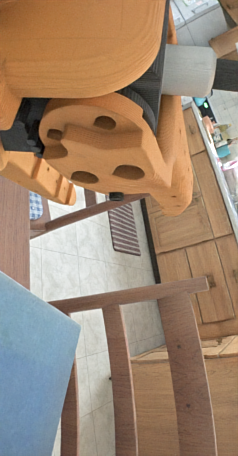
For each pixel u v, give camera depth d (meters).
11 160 0.076
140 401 1.353
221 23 2.908
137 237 2.479
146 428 1.292
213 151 2.601
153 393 1.327
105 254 1.900
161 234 2.508
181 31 2.994
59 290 1.388
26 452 0.118
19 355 0.138
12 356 0.134
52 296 1.331
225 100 3.116
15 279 0.319
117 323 0.477
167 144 0.057
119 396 0.437
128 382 0.437
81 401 1.255
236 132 2.941
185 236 2.368
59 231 1.538
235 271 2.056
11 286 0.148
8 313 0.141
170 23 0.055
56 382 0.152
